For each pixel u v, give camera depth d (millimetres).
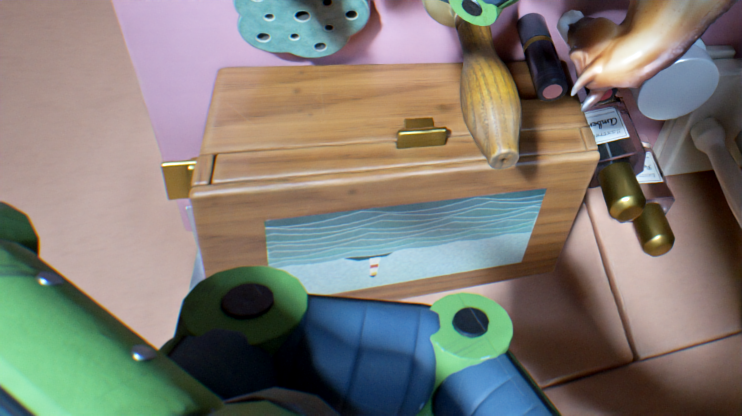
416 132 345
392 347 89
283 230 330
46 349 50
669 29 260
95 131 505
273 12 333
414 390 89
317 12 342
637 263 532
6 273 55
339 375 86
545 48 391
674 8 264
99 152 492
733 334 506
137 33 332
